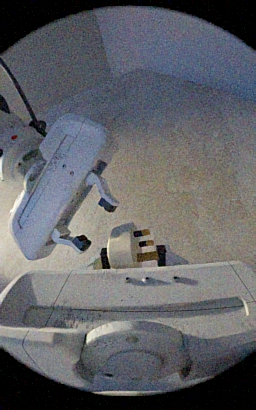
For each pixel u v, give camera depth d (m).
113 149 0.205
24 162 0.221
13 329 0.078
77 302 0.108
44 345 0.071
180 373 0.087
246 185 0.347
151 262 0.296
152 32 0.766
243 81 0.566
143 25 0.776
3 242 0.385
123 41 0.995
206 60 0.640
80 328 0.092
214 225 0.312
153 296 0.110
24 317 0.098
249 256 0.267
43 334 0.076
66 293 0.116
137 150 0.483
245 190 0.340
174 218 0.336
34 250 0.211
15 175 0.221
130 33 0.895
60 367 0.075
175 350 0.080
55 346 0.071
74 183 0.195
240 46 0.480
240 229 0.296
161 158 0.445
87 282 0.125
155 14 0.663
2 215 0.440
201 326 0.086
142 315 0.099
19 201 0.224
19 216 0.223
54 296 0.113
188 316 0.096
